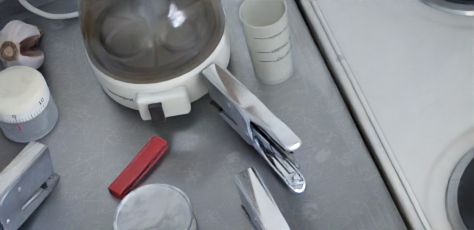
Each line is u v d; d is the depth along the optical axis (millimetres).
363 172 1056
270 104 1128
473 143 1062
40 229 1074
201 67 1103
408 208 1027
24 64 1186
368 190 1043
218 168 1087
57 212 1084
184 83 1103
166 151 1111
